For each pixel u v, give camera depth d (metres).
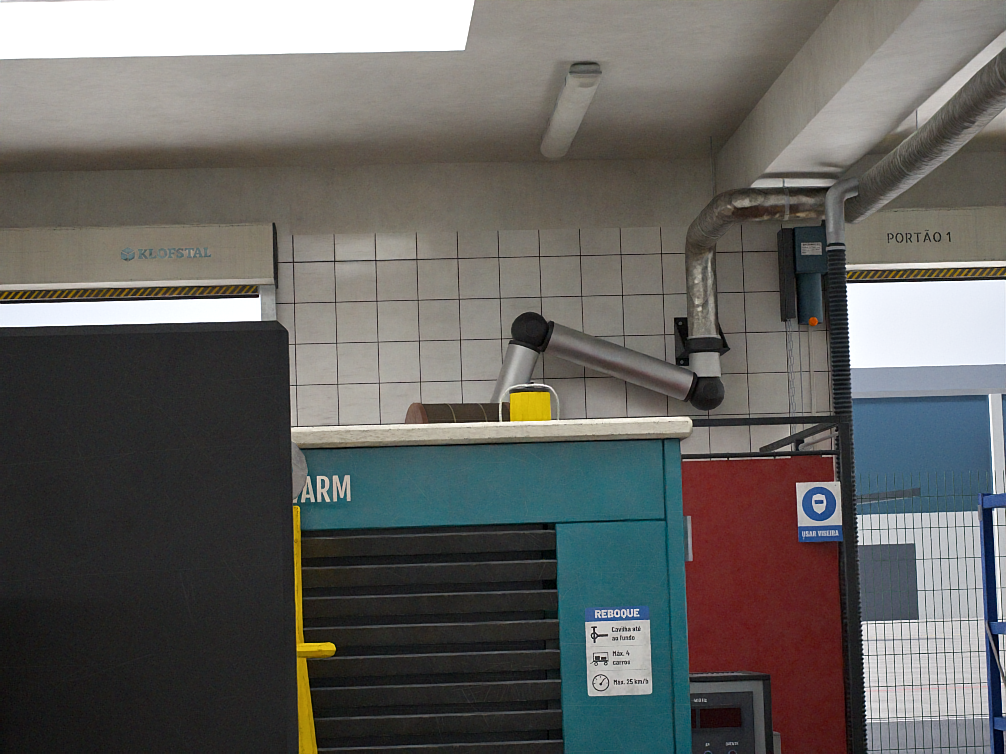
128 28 9.359
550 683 4.091
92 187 11.699
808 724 9.697
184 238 11.402
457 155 11.633
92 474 1.776
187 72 9.664
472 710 4.120
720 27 9.199
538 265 11.800
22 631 1.762
